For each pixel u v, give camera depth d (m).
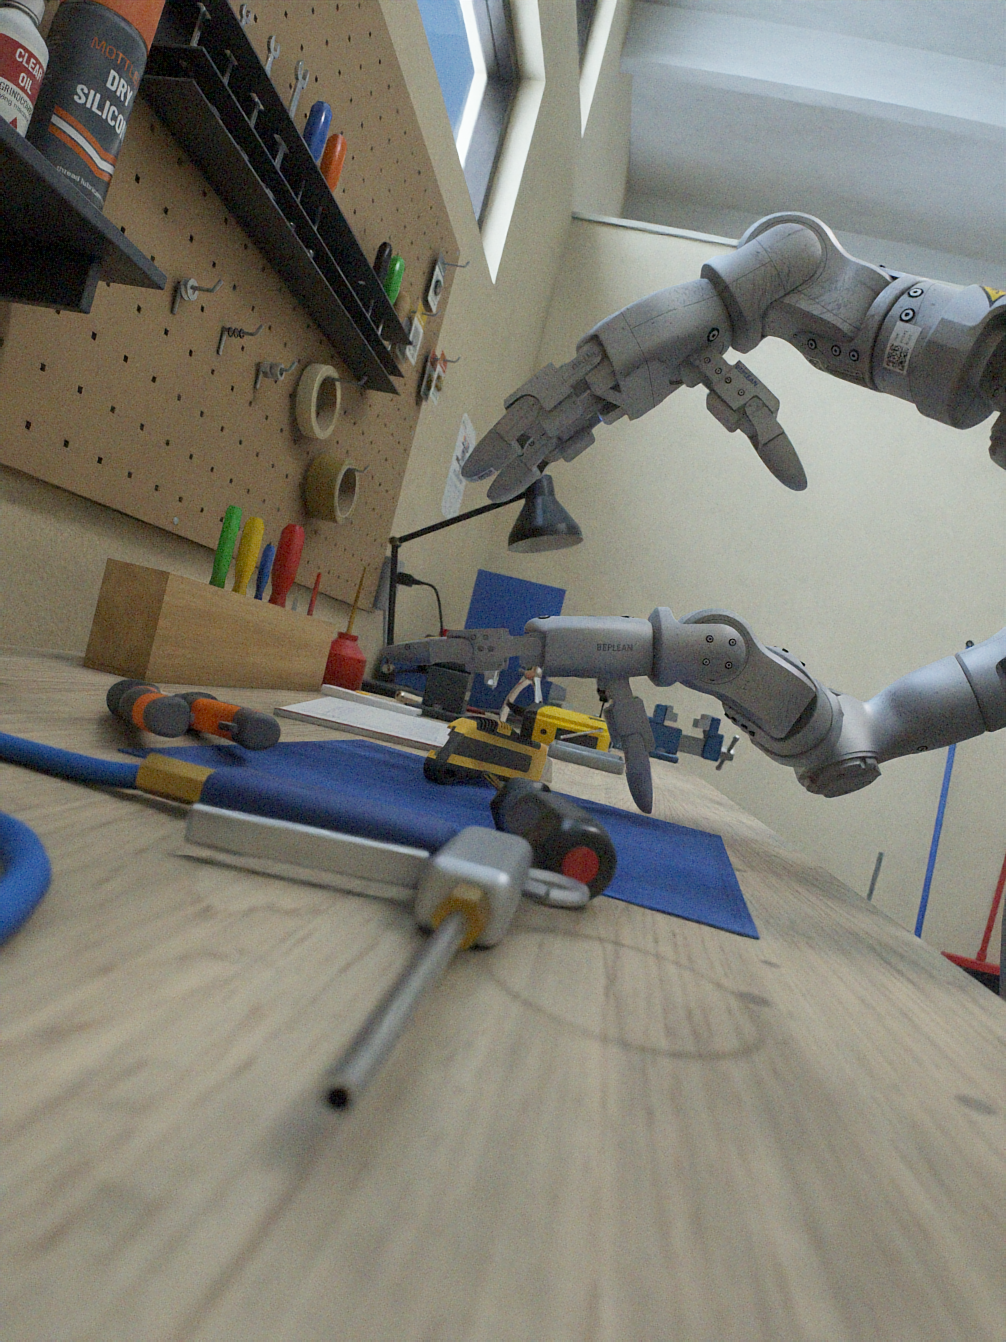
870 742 0.613
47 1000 0.131
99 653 0.668
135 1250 0.084
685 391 2.908
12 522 0.692
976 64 2.997
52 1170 0.093
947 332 0.366
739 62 3.109
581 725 1.109
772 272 0.421
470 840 0.243
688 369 0.453
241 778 0.266
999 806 2.766
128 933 0.167
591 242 2.952
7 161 0.438
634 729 0.535
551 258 2.776
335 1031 0.148
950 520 2.794
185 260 0.800
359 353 1.204
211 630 0.753
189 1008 0.142
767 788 2.862
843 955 0.301
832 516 2.843
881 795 2.815
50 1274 0.077
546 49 2.017
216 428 0.942
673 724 2.903
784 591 2.861
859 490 2.833
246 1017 0.144
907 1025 0.231
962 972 0.317
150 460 0.832
